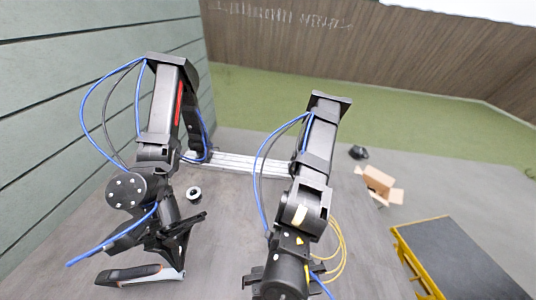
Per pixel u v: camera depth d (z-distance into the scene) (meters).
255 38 3.980
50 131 0.547
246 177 0.694
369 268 0.493
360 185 0.732
